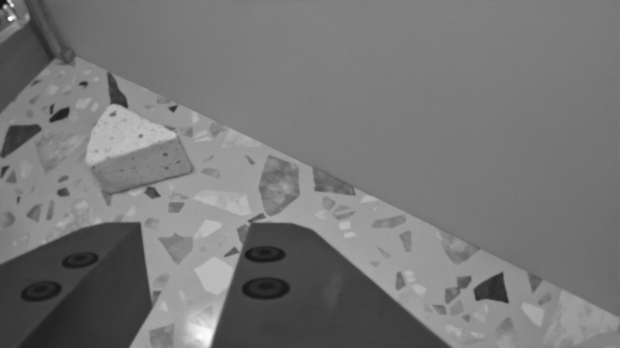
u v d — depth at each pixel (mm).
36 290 68
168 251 454
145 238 462
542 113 274
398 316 65
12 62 965
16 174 510
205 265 445
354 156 442
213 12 377
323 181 495
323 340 59
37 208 483
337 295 72
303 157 498
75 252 87
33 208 483
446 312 414
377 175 447
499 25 242
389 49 309
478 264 439
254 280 77
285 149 506
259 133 509
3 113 570
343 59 342
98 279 81
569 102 253
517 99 278
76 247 90
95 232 100
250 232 101
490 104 296
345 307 68
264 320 64
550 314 405
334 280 77
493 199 374
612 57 209
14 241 459
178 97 547
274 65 394
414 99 335
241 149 520
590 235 333
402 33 290
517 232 391
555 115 268
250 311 66
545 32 226
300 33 344
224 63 433
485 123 312
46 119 558
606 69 217
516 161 323
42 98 580
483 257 442
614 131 245
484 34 254
